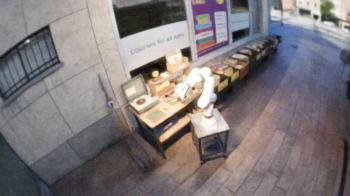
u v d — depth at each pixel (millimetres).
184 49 4756
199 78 1501
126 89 2170
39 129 1535
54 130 1739
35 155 1511
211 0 3415
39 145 1561
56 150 1815
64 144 1914
